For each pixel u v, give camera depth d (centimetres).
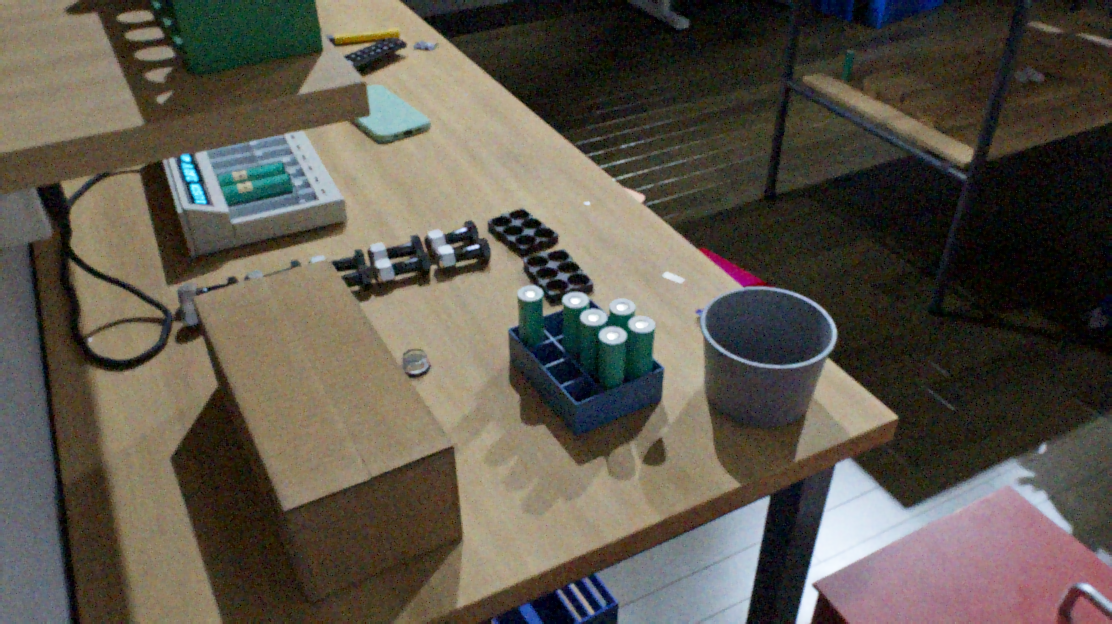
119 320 84.5
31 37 47.6
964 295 216.0
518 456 70.2
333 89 42.1
